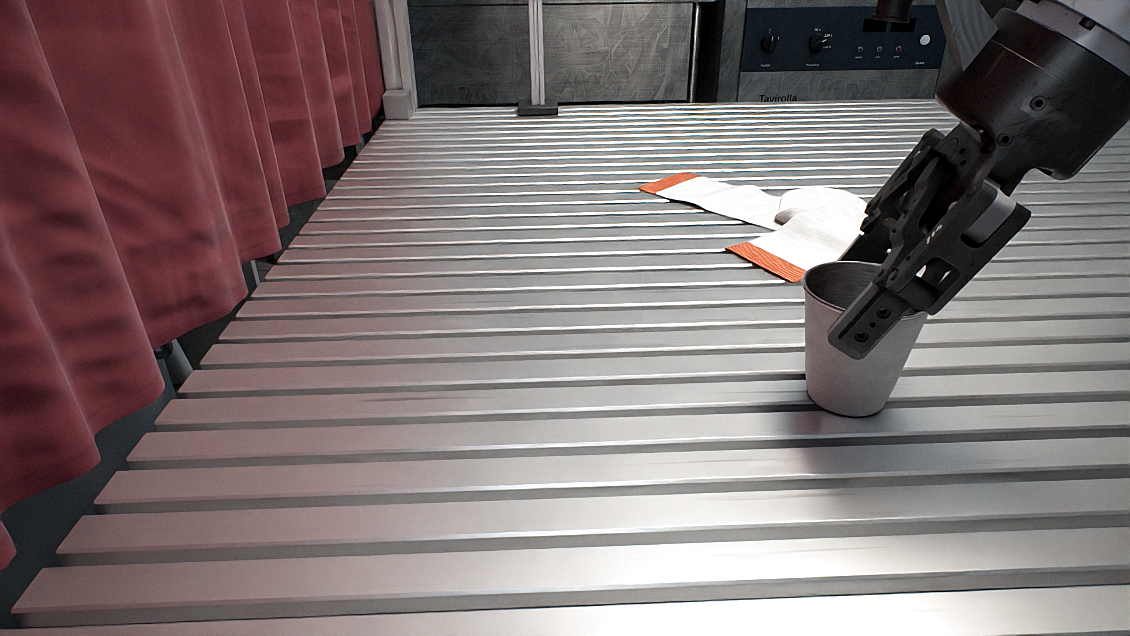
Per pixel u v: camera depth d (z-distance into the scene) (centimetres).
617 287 56.9
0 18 32.3
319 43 79.9
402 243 65.0
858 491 36.1
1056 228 66.8
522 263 60.7
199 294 51.0
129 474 37.8
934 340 49.0
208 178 50.6
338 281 58.0
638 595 31.4
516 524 34.3
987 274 57.9
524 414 42.5
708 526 34.2
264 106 64.0
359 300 55.0
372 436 40.4
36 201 35.5
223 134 56.5
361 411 42.5
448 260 62.3
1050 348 47.9
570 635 29.0
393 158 88.4
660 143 93.2
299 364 47.8
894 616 29.6
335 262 62.0
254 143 58.9
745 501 35.5
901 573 31.6
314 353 48.3
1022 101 31.1
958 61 33.7
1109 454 38.4
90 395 40.2
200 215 49.5
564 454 39.9
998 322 51.0
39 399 35.0
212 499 36.2
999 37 32.0
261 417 42.0
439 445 39.6
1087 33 29.9
